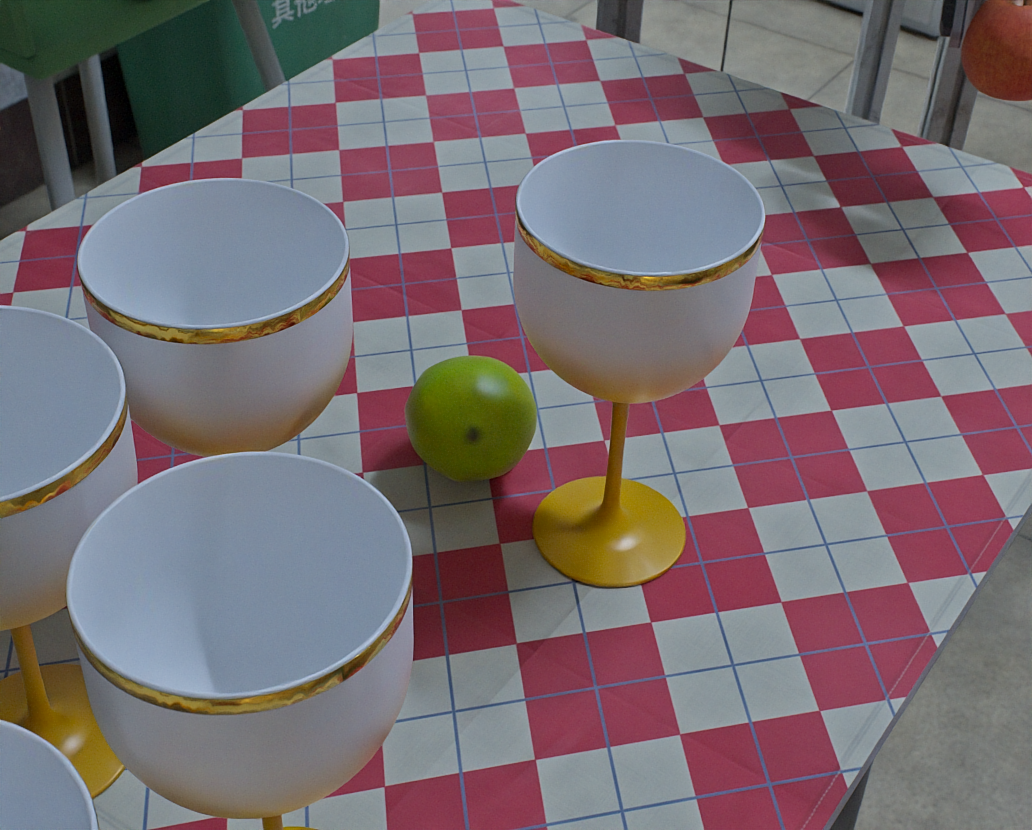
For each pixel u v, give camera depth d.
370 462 0.806
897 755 1.569
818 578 0.754
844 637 0.725
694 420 0.842
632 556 0.753
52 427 0.604
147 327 0.573
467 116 1.090
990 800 1.533
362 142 1.057
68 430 0.603
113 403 0.574
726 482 0.804
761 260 0.965
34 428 0.605
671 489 0.799
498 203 1.004
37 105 1.533
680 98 1.122
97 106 2.051
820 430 0.840
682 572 0.753
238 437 0.610
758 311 0.923
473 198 1.008
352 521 0.524
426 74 1.136
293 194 0.645
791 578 0.753
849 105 2.035
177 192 0.646
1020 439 0.841
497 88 1.124
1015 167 2.475
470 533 0.768
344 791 0.648
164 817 0.635
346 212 0.989
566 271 0.618
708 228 0.698
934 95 1.555
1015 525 0.788
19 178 2.280
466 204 1.002
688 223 0.705
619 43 1.186
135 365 0.589
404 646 0.483
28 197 2.300
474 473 0.762
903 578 0.756
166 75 2.191
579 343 0.637
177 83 2.185
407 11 2.828
